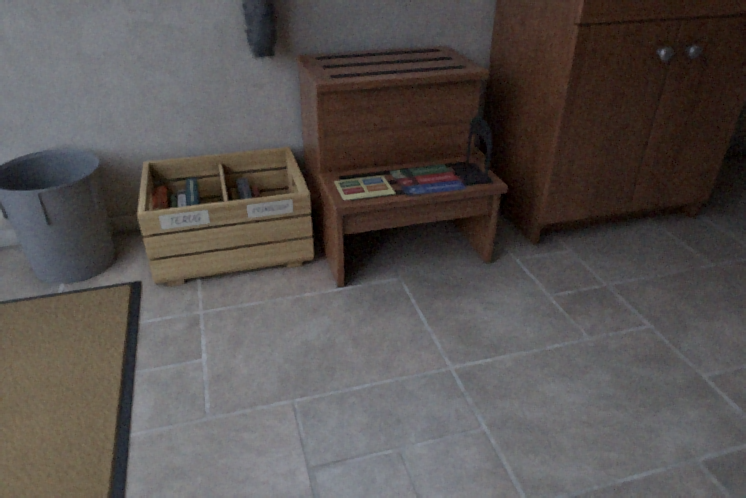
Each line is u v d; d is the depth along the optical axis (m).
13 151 1.473
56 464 0.990
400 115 1.426
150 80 1.477
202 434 1.058
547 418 1.096
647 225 1.714
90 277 1.467
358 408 1.113
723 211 1.790
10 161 1.420
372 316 1.347
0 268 1.499
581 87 1.373
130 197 1.623
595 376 1.190
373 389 1.155
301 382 1.169
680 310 1.375
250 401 1.126
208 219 1.368
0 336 1.263
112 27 1.390
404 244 1.614
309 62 1.449
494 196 1.423
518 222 1.678
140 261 1.532
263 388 1.155
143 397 1.132
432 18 1.598
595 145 1.476
